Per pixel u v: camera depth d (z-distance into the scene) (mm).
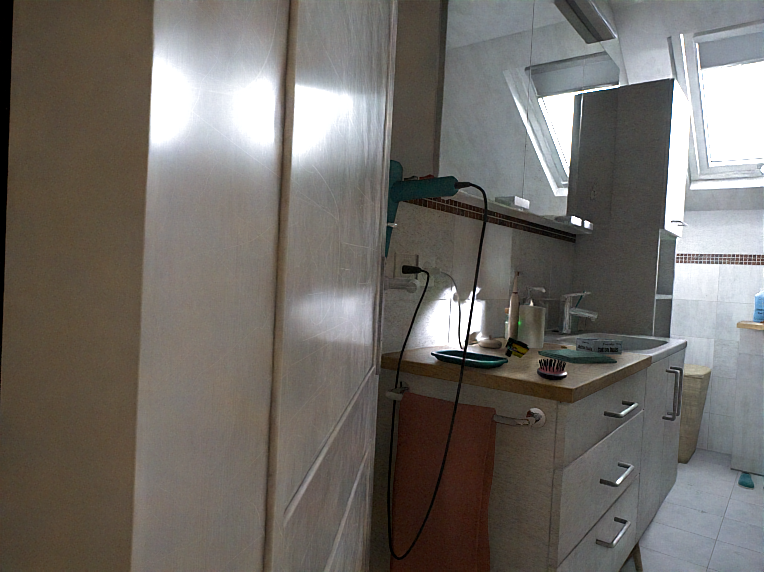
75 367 147
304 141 319
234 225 211
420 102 1231
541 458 1050
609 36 2014
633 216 2285
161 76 149
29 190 147
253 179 231
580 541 1147
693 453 3489
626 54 2876
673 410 1801
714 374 3599
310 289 358
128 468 146
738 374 3184
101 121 145
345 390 556
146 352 149
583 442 1120
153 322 152
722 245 3586
